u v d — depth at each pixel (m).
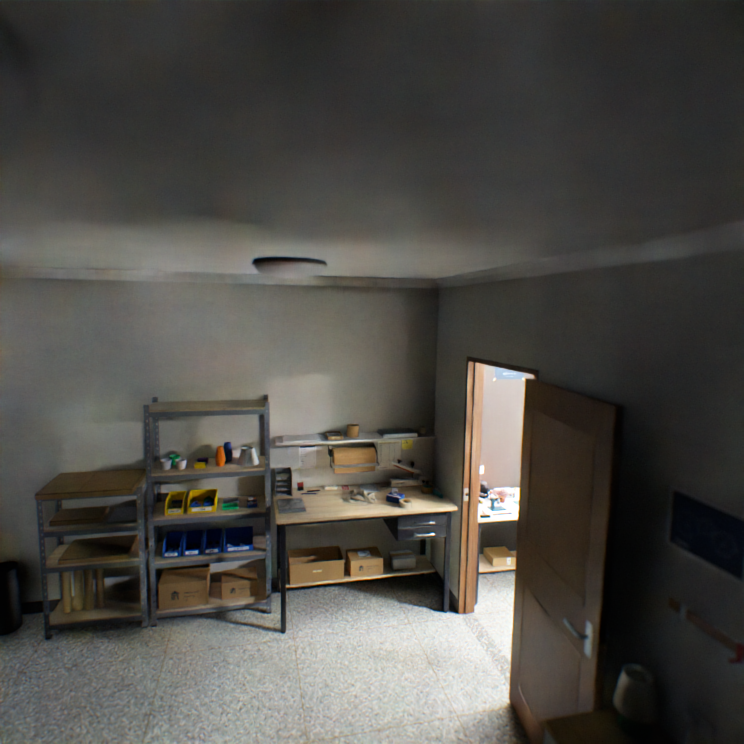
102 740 2.717
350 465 4.057
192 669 3.268
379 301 4.166
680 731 1.884
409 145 0.896
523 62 0.599
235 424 4.021
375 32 0.539
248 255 2.634
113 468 3.855
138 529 3.600
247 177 1.121
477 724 2.858
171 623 3.749
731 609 1.677
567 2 0.484
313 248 2.320
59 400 3.717
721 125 0.787
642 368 2.048
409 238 1.981
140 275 3.714
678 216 1.491
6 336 3.592
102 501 3.865
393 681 3.185
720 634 1.701
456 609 3.968
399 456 4.361
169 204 1.412
